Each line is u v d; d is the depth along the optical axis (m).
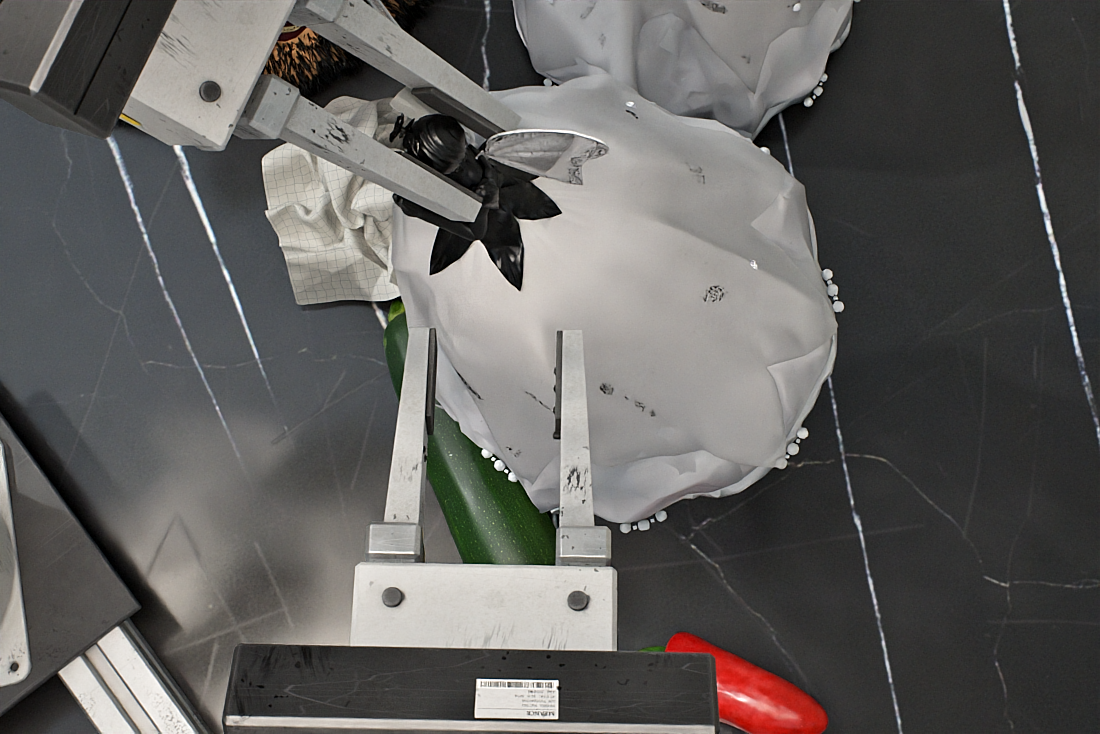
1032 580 0.976
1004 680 0.965
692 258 0.698
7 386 1.033
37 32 0.445
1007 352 1.006
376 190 0.998
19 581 0.955
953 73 1.045
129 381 1.030
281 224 1.037
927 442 0.997
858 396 1.005
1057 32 1.047
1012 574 0.978
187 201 1.053
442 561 0.996
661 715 0.469
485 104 0.592
